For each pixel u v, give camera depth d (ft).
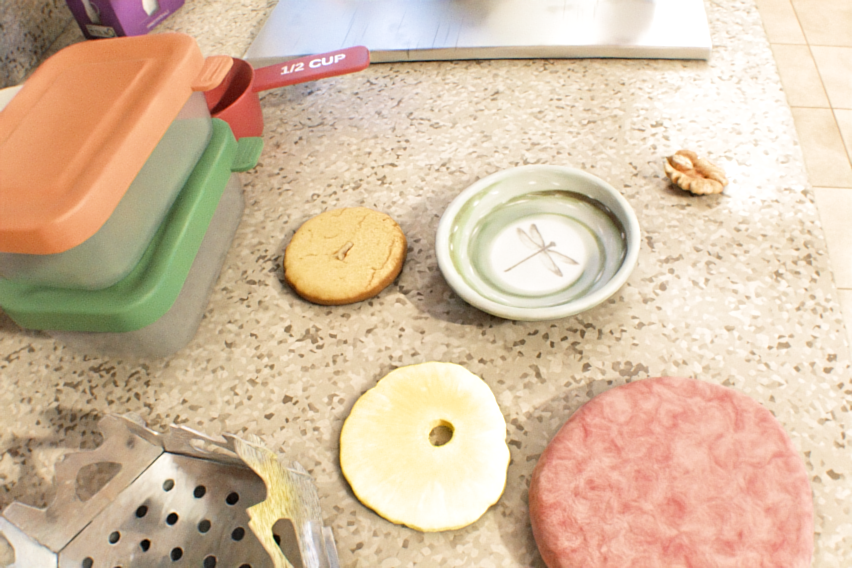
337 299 1.111
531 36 1.460
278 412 1.025
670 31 1.400
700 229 1.107
